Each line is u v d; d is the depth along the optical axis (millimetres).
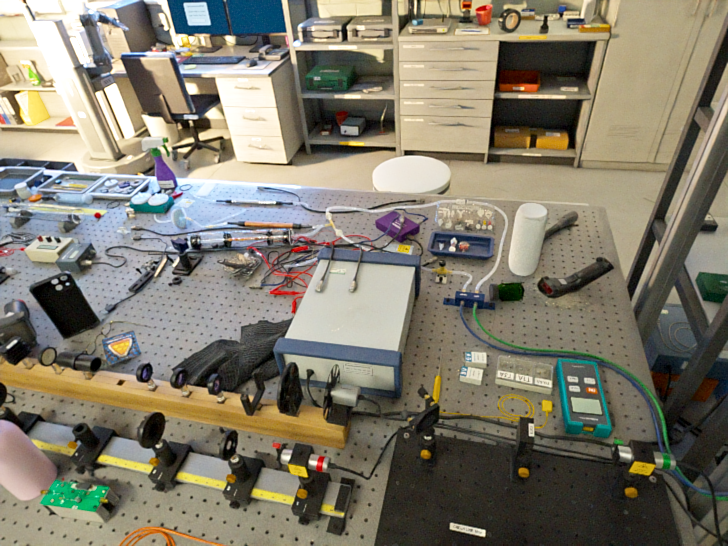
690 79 2865
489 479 766
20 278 1305
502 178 3348
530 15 3176
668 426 1135
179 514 772
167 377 997
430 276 1193
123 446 847
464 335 1032
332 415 805
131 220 1505
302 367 930
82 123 3291
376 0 3424
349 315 962
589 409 835
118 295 1219
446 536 704
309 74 3542
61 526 770
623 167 3319
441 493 754
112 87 3861
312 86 3560
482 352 991
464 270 1202
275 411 859
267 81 3260
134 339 1089
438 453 807
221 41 3889
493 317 1068
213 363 976
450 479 771
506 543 691
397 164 2117
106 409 944
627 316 1042
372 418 886
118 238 1429
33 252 1336
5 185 1755
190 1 3584
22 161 1986
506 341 1010
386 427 870
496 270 1194
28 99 4542
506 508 729
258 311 1136
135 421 917
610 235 1274
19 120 4630
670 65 2843
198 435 884
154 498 796
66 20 4093
